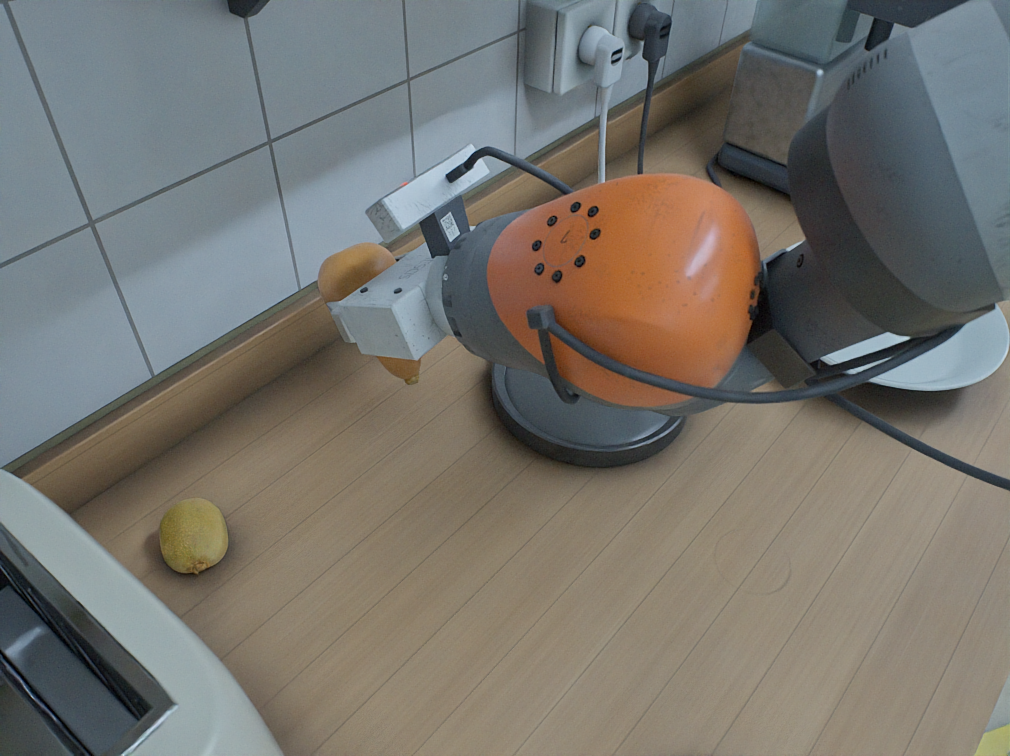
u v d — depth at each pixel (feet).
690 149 3.470
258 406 2.344
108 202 1.781
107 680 1.343
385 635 1.845
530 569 1.978
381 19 2.129
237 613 1.874
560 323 1.397
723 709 1.738
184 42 1.737
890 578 1.978
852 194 1.173
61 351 1.868
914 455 2.265
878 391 2.444
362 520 2.070
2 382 1.788
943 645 1.852
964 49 1.054
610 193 1.395
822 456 2.256
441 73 2.405
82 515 2.057
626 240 1.315
